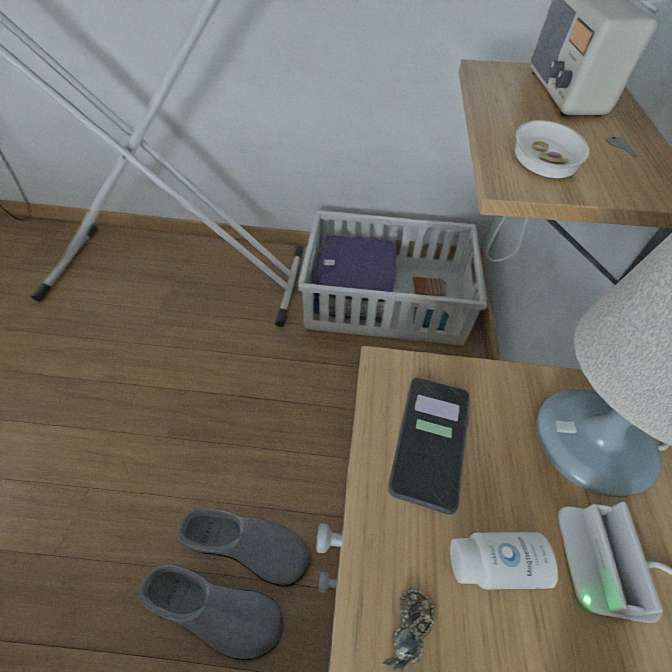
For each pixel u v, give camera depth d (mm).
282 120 1234
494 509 437
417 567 401
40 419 1095
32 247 1511
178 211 1530
